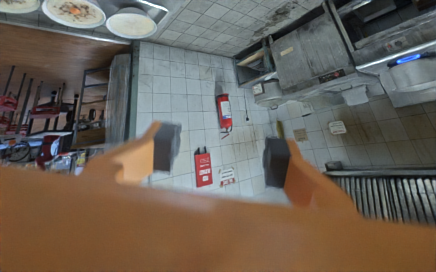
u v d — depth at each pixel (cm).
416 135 184.9
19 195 5.2
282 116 294.2
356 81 187.1
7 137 242.6
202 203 5.6
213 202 5.7
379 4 195.4
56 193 5.4
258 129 285.7
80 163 964.1
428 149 177.7
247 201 5.9
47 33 193.4
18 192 5.3
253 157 259.7
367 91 204.2
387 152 198.3
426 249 5.0
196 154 214.6
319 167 243.7
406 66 158.0
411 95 186.8
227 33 242.3
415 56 167.9
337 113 238.8
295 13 223.9
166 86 225.6
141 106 200.1
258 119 293.9
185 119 223.3
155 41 235.2
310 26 216.8
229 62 306.0
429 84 149.9
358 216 5.8
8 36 189.1
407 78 156.8
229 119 239.6
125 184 5.9
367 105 217.5
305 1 206.2
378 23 222.7
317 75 201.8
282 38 242.2
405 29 154.1
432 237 5.4
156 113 206.3
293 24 245.4
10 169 6.0
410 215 160.9
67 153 577.0
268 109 315.2
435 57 154.2
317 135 251.9
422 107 185.1
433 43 139.1
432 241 5.2
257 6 202.2
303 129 266.6
